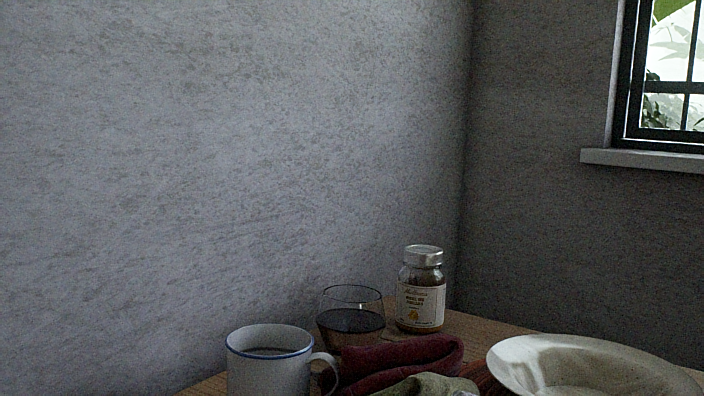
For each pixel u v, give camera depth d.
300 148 0.858
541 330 1.251
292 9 0.810
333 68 0.897
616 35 1.129
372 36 0.970
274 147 0.813
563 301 1.220
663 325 1.125
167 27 0.653
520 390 0.617
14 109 0.534
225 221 0.756
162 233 0.680
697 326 1.095
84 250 0.605
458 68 1.233
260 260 0.818
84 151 0.592
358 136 0.971
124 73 0.617
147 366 0.685
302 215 0.879
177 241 0.699
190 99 0.689
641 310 1.143
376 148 1.019
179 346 0.720
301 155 0.861
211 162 0.726
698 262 1.084
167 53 0.657
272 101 0.800
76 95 0.578
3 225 0.538
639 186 1.123
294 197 0.860
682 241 1.094
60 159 0.573
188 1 0.671
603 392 0.703
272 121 0.804
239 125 0.756
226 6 0.716
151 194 0.662
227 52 0.726
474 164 1.293
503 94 1.244
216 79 0.717
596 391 0.704
